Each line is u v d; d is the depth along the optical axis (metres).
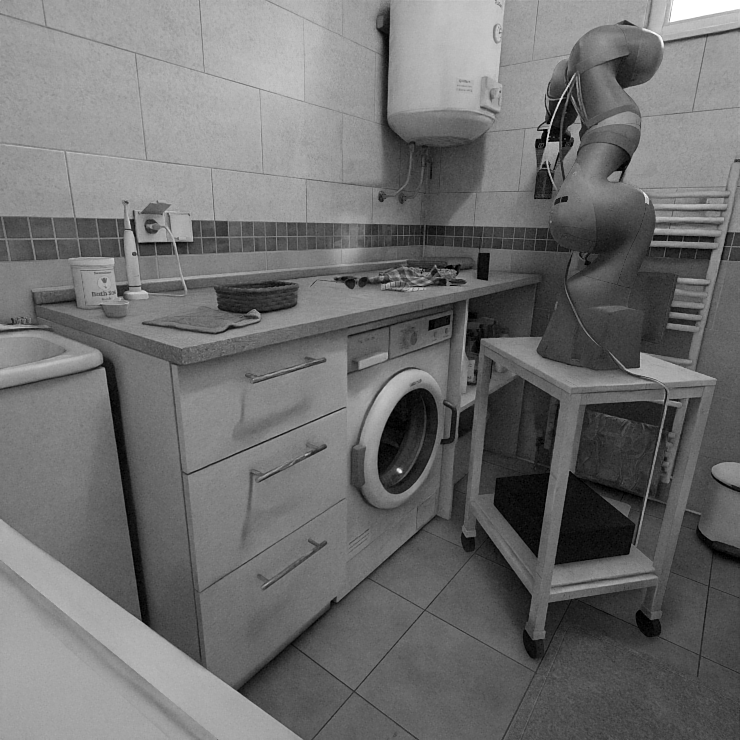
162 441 0.892
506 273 2.145
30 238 1.110
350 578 1.462
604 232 1.146
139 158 1.267
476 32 1.683
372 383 1.348
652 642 1.337
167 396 0.843
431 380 1.527
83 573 0.953
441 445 1.785
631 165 1.830
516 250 2.168
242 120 1.488
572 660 1.268
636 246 1.150
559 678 1.216
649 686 1.200
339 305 1.218
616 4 1.750
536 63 1.953
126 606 1.044
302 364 0.986
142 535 1.045
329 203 1.858
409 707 1.142
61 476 0.884
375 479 1.371
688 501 1.963
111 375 0.964
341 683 1.198
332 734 1.078
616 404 2.051
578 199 1.155
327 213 1.860
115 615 0.169
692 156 1.712
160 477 0.929
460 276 1.976
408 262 2.154
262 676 1.212
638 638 1.349
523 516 1.396
